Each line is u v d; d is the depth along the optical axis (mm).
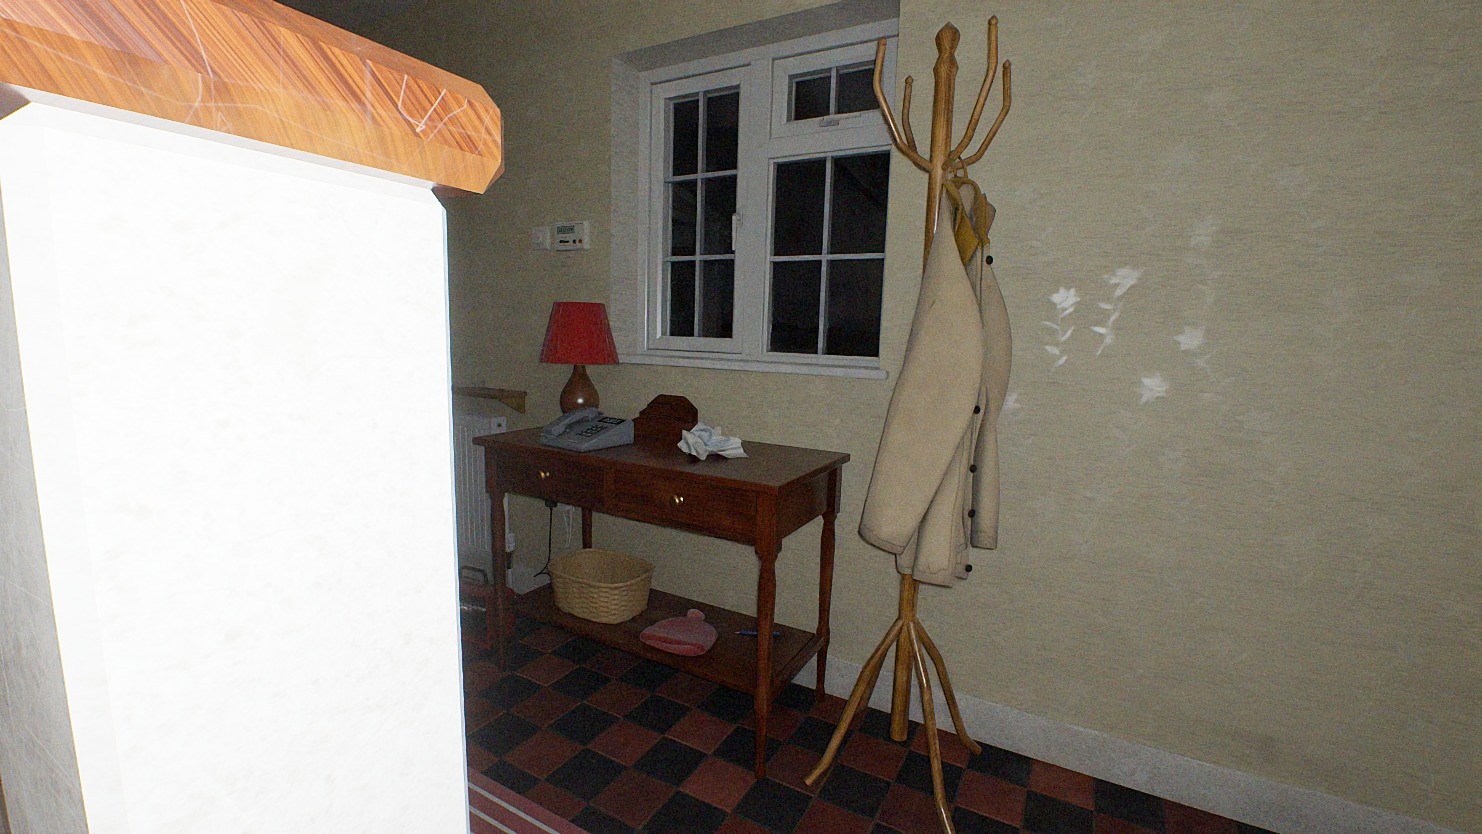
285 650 151
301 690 155
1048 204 1544
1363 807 1352
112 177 116
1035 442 1618
